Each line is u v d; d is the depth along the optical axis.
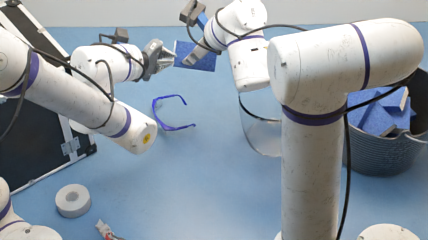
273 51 1.173
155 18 2.547
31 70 1.293
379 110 1.942
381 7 2.505
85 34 2.551
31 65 1.292
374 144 1.907
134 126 1.692
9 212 1.639
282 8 2.508
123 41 1.867
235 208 1.992
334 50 1.144
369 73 1.161
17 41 1.269
